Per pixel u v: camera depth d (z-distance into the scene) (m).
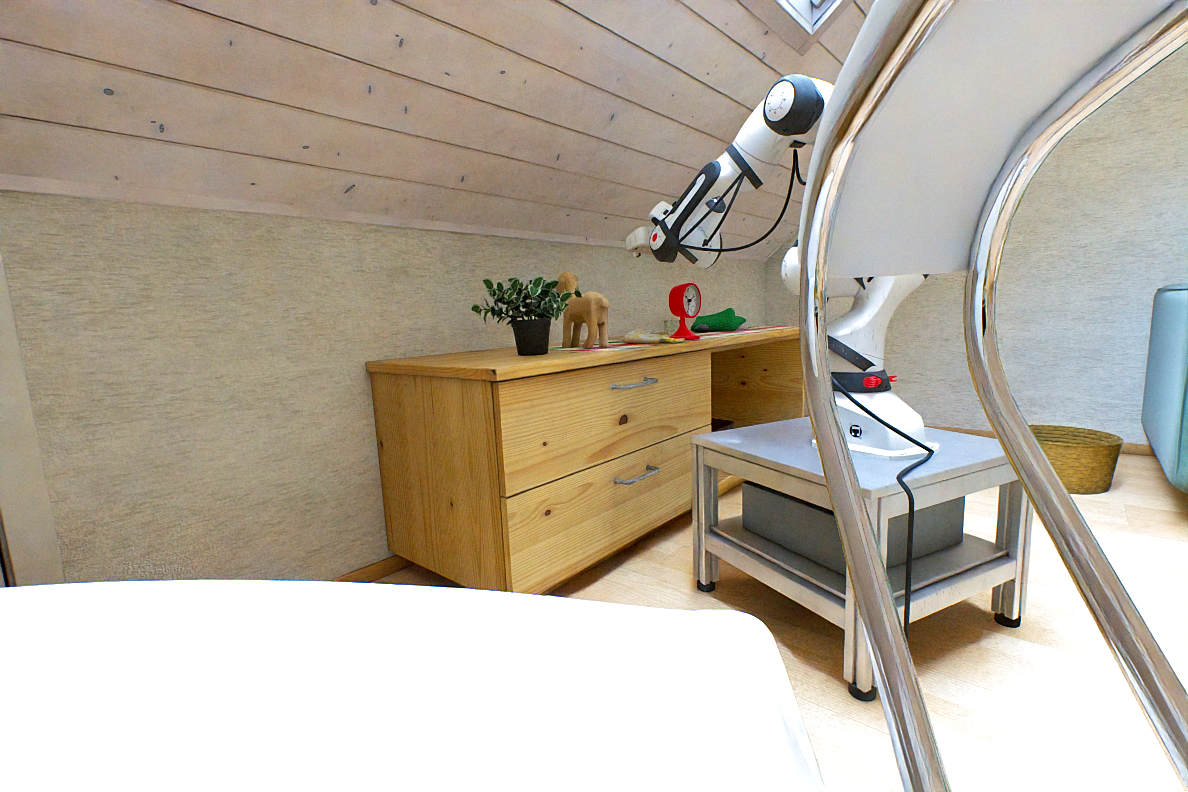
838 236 0.208
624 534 1.324
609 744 0.142
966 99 0.159
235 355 1.089
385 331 1.324
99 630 0.200
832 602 0.896
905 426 0.968
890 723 0.136
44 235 0.878
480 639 0.189
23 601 0.228
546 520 1.119
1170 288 1.681
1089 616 1.065
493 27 1.025
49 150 0.838
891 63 0.133
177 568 1.039
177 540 1.037
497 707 0.156
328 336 1.223
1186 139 1.899
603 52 1.202
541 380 1.083
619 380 1.271
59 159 0.855
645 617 0.218
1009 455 0.185
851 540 0.167
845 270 0.214
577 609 0.223
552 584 1.144
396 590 0.240
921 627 1.053
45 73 0.756
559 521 1.148
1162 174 1.946
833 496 0.179
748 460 1.036
